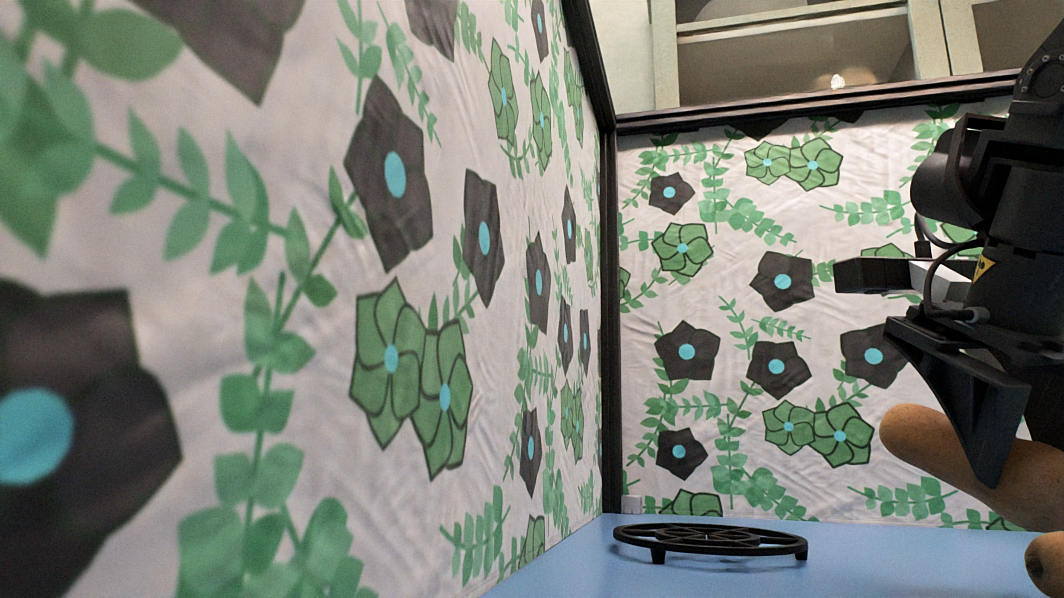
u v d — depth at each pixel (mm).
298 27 235
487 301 444
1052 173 378
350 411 259
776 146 1044
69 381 143
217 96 192
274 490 210
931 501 863
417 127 338
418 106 340
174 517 170
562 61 776
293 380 223
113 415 153
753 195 1033
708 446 955
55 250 141
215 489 185
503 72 510
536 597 401
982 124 451
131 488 157
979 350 893
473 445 403
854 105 1005
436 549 339
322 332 242
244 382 198
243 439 197
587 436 842
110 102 156
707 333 997
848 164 1006
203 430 181
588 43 867
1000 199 415
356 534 260
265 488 206
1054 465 391
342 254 258
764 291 991
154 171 168
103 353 151
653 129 1097
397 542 295
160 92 171
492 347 451
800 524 852
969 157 445
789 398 942
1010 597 432
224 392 190
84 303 147
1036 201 386
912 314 455
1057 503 386
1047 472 389
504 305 485
